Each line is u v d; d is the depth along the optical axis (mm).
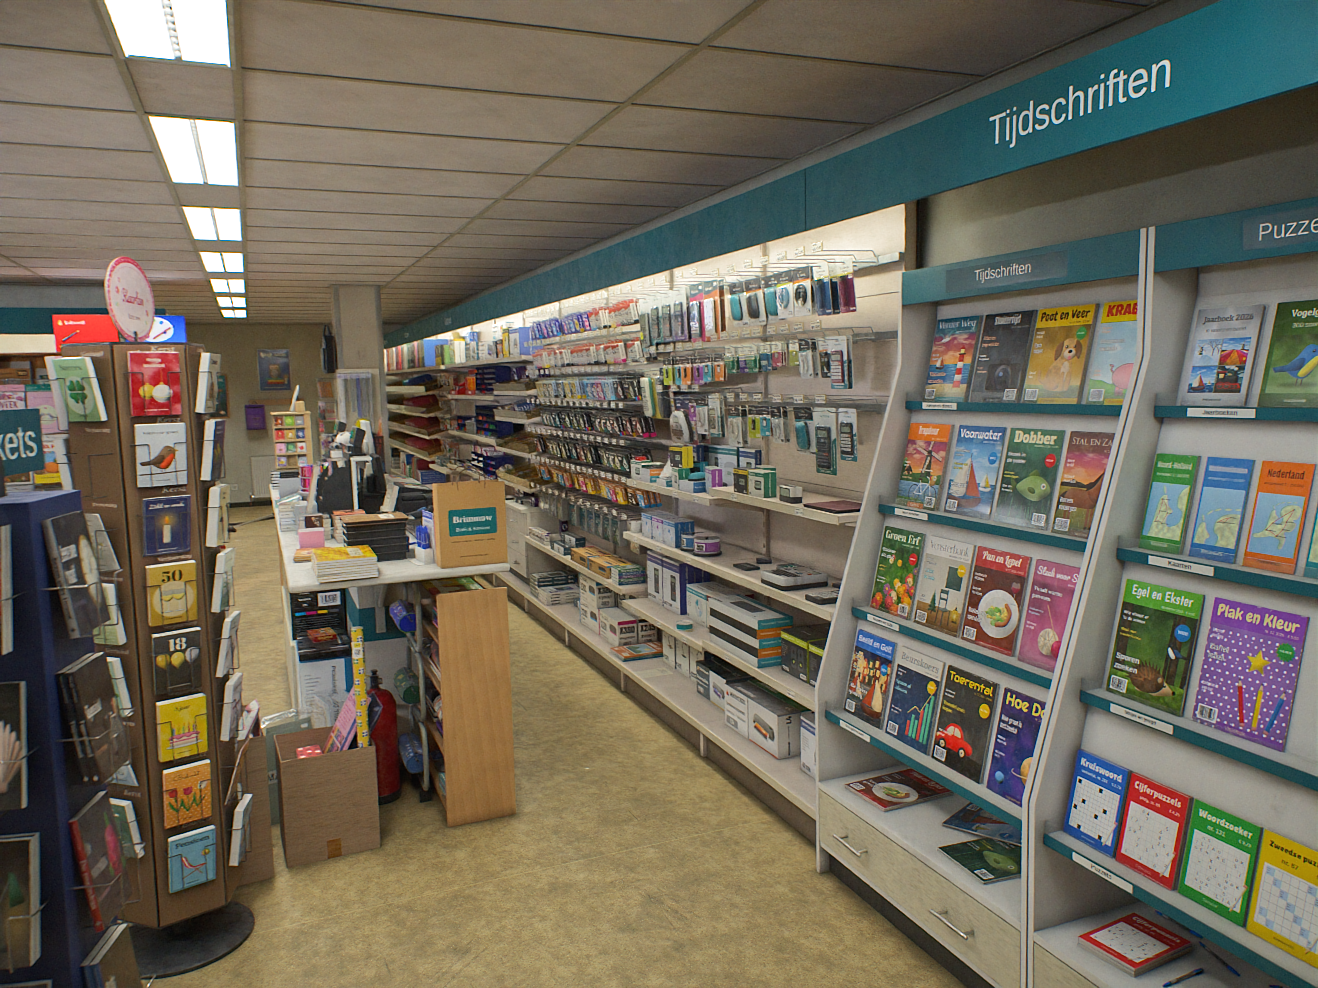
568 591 6916
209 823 2998
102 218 5293
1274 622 2098
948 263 3342
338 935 3124
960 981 2810
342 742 3709
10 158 3909
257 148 3809
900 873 2975
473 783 3872
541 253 7115
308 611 4834
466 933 3112
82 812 1526
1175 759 2228
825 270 3554
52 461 6841
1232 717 2151
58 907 1481
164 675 2855
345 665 4405
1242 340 2323
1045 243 2937
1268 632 2107
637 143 3860
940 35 2720
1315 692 2008
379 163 4106
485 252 6988
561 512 6770
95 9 2390
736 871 3452
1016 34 2732
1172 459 2411
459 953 3006
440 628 3763
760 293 4051
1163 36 1976
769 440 4437
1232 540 2245
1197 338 2433
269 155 3927
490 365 9190
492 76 2974
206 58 2777
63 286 8593
